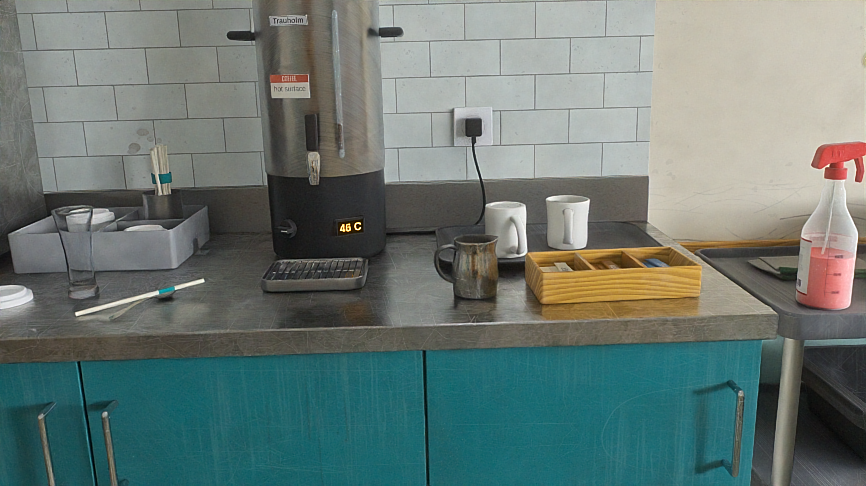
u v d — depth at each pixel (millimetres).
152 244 1352
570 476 1136
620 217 1663
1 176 1423
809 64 1614
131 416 1095
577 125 1625
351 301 1161
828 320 1224
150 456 1111
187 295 1212
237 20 1556
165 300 1189
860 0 1585
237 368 1081
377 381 1091
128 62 1571
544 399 1104
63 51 1562
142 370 1078
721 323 1062
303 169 1324
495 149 1633
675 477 1140
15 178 1472
